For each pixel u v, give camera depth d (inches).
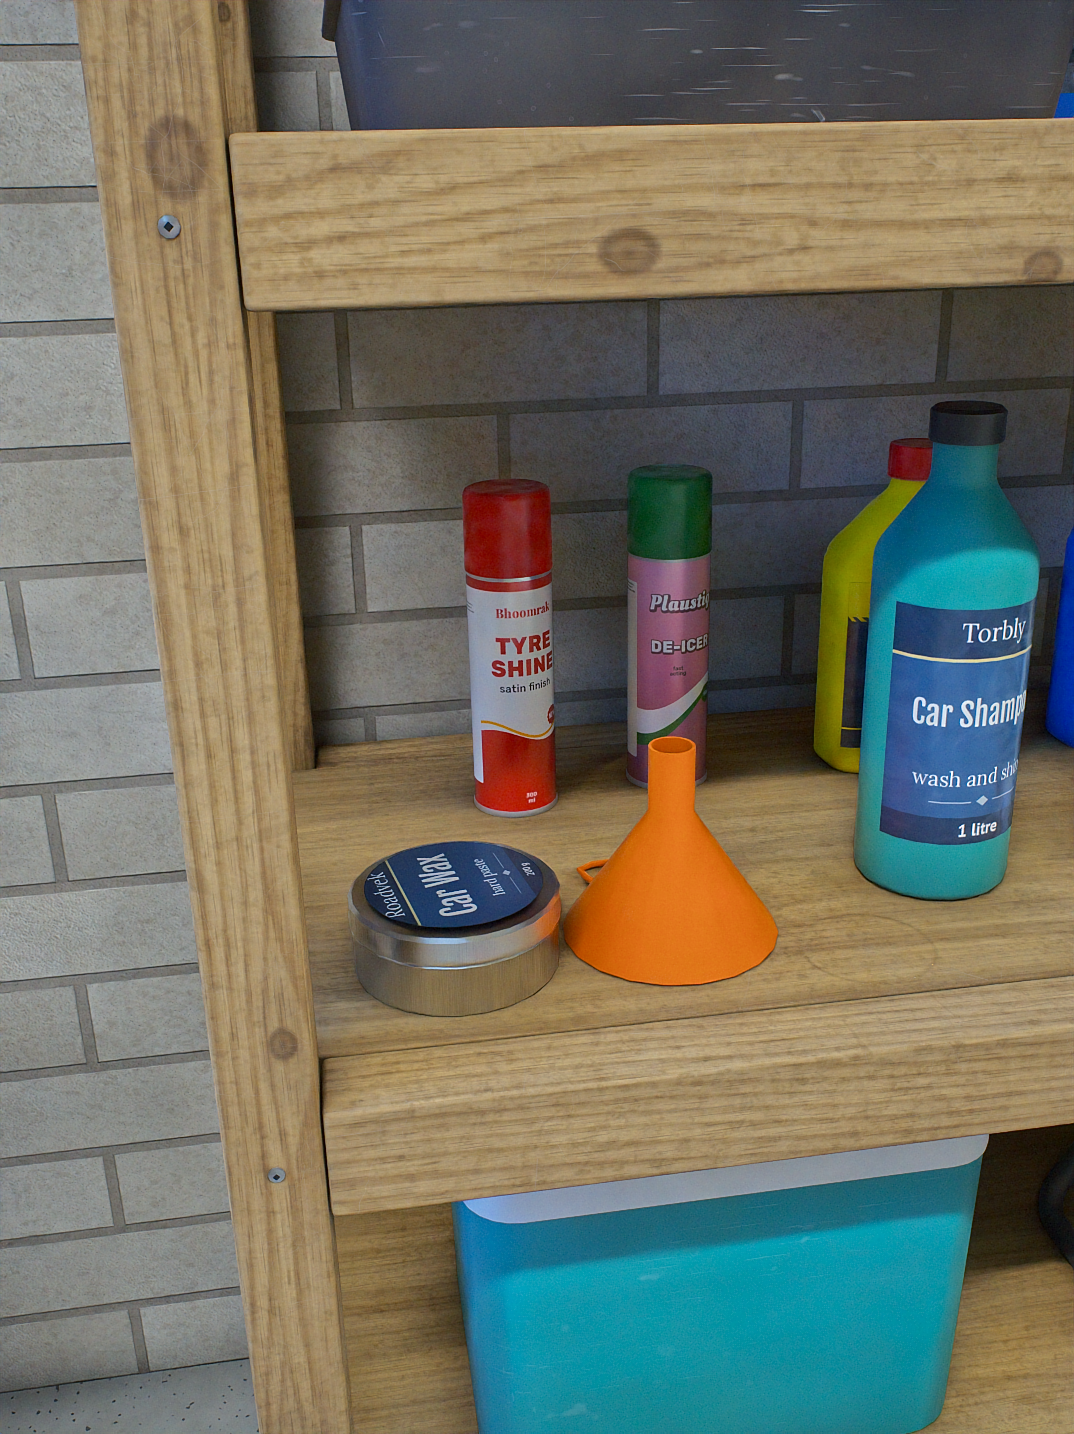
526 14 22.36
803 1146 26.68
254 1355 26.37
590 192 19.81
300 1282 25.92
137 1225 42.28
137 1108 40.81
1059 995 27.71
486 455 39.51
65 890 37.98
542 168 19.59
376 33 22.23
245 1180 24.91
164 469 20.24
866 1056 26.15
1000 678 29.39
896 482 36.16
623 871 29.24
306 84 35.37
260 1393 26.72
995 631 28.92
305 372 37.90
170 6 18.15
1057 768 38.18
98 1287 42.87
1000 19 23.57
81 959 38.80
